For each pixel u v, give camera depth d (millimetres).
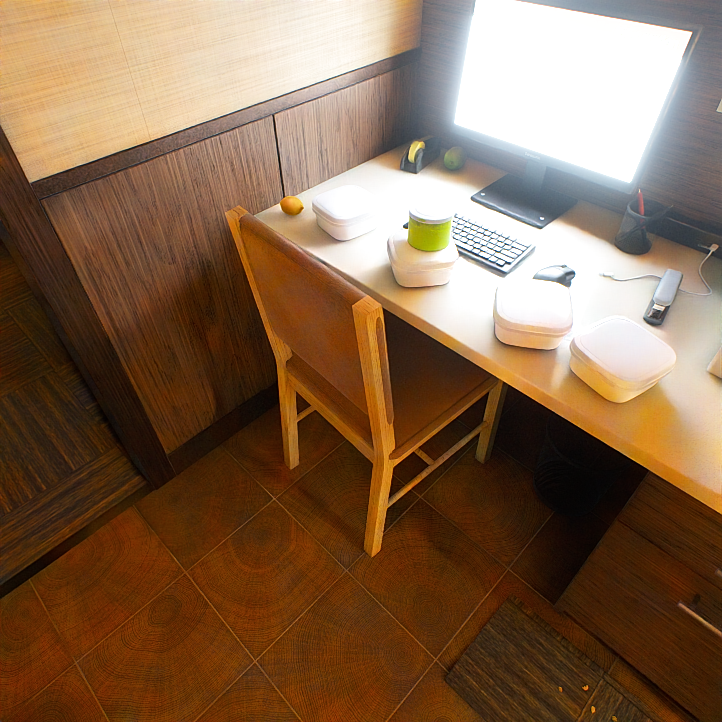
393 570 1459
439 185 1465
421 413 1227
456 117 1402
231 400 1689
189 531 1550
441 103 1549
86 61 931
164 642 1340
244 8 1085
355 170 1537
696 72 1076
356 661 1303
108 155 1039
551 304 992
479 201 1386
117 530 1556
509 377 980
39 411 1878
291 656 1313
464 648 1319
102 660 1314
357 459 1714
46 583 1450
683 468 820
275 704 1242
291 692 1259
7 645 1342
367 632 1349
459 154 1478
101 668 1301
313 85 1297
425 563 1471
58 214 1022
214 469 1697
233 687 1268
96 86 963
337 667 1294
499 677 1270
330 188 1464
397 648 1321
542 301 997
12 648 1337
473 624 1358
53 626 1372
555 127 1230
